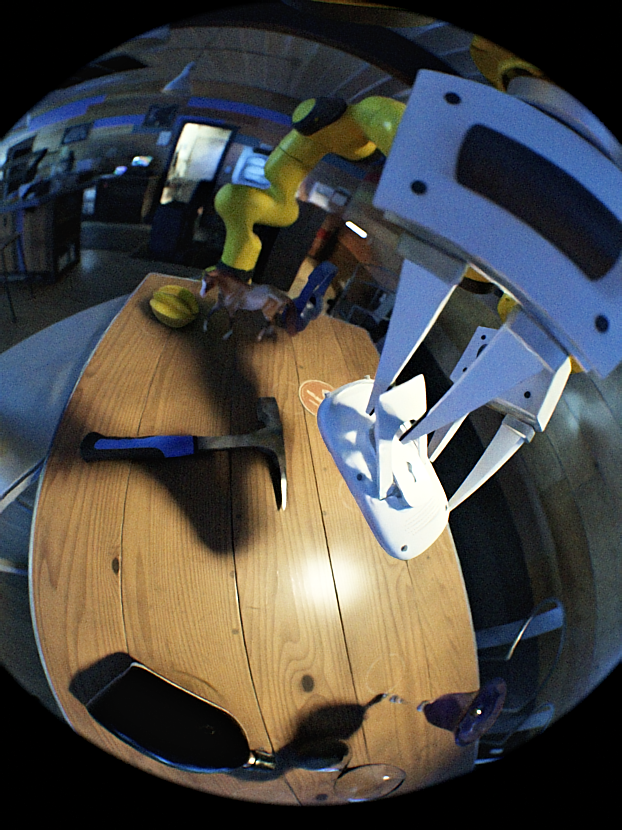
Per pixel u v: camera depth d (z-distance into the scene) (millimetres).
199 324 477
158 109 1458
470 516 1397
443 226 64
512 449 162
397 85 870
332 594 266
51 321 1266
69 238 1405
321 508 346
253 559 261
